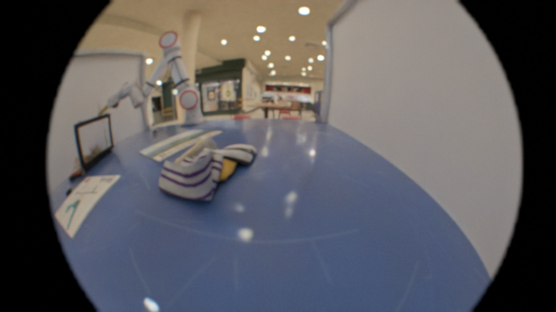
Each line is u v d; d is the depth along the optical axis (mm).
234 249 111
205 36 2618
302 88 11790
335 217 157
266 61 6615
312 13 1869
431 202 159
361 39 349
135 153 309
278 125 676
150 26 863
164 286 53
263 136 474
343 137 538
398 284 63
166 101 6457
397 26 154
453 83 83
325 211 167
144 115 742
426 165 196
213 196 179
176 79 490
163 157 274
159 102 6049
